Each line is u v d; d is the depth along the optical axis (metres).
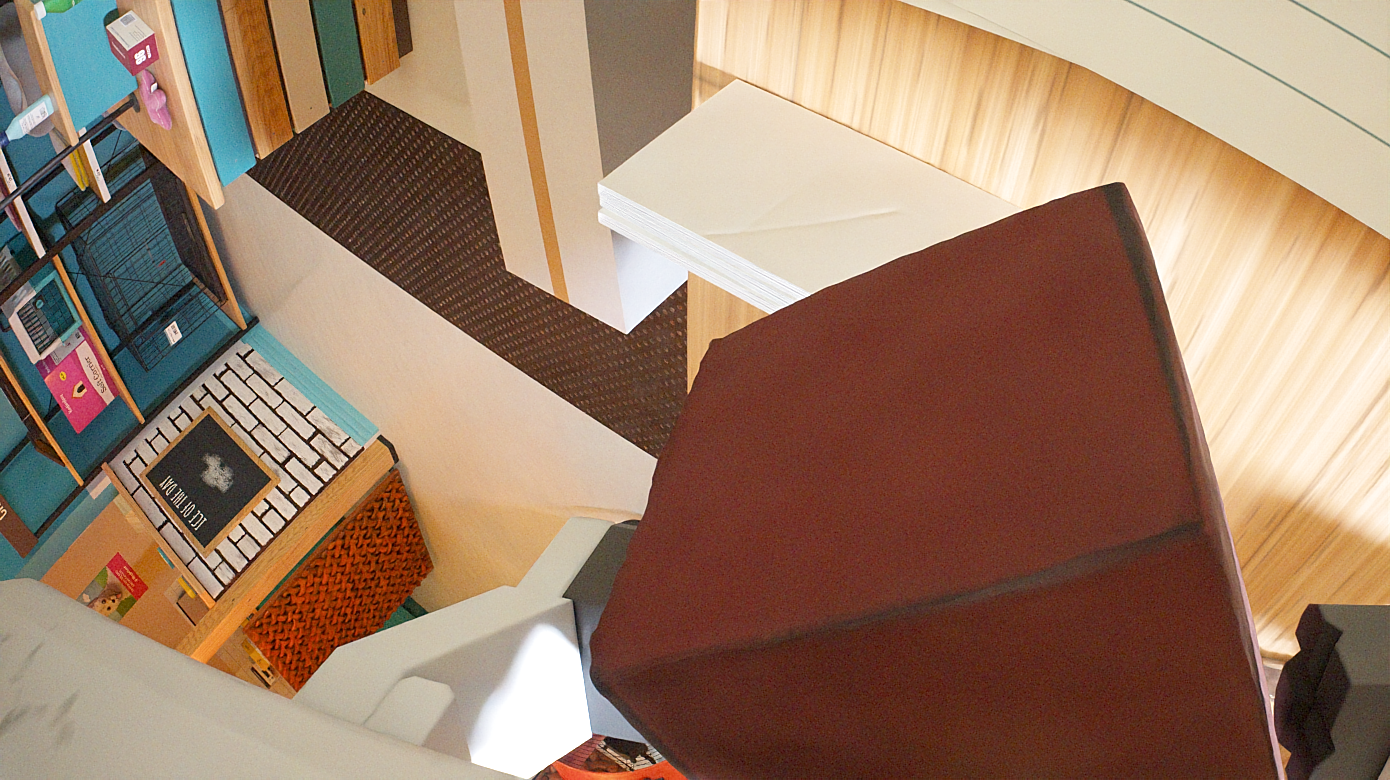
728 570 0.076
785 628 0.068
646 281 1.572
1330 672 0.088
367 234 2.612
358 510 3.588
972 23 0.200
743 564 0.076
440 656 0.076
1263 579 0.265
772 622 0.069
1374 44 0.156
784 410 0.093
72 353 2.948
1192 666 0.066
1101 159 0.210
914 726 0.072
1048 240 0.095
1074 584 0.062
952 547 0.068
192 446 3.411
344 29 1.700
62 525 3.003
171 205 3.413
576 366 2.388
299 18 1.572
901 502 0.074
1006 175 0.226
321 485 3.465
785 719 0.072
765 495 0.083
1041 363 0.080
